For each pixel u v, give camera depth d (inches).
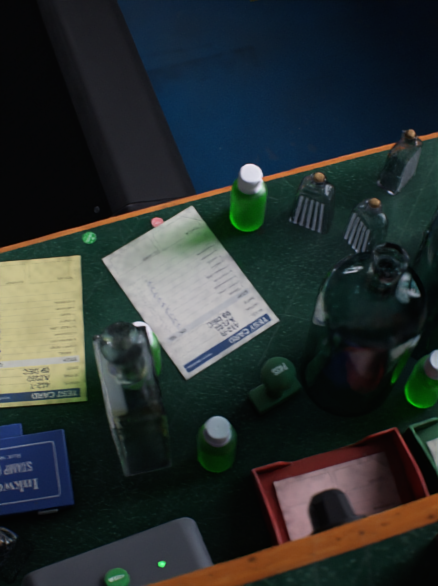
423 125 74.37
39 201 60.45
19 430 35.66
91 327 37.97
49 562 34.42
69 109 59.82
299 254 39.26
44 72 61.56
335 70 76.27
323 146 73.50
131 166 57.35
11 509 34.46
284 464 35.39
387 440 36.14
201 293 38.55
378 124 74.34
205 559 30.23
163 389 37.02
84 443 36.16
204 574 19.70
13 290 38.52
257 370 37.35
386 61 76.70
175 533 30.93
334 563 19.78
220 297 38.49
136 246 39.30
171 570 29.95
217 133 73.85
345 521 20.98
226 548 34.70
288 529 34.73
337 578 19.66
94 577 30.13
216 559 34.54
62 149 59.77
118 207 56.33
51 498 34.64
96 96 59.03
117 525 34.98
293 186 40.47
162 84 75.57
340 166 40.87
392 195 40.36
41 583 30.22
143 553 30.54
